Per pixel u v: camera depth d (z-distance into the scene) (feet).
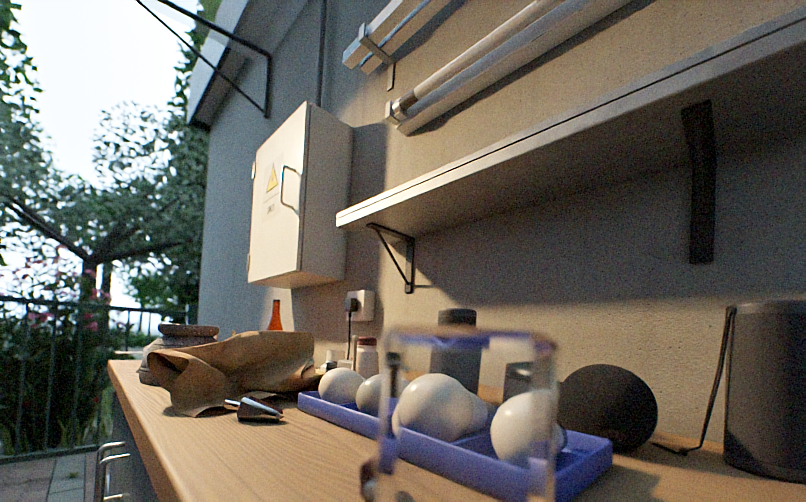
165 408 1.394
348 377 1.434
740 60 0.975
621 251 1.652
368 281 3.153
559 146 1.394
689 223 1.468
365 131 3.322
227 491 0.697
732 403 1.034
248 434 1.097
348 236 3.444
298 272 3.156
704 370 1.407
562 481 0.685
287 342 1.798
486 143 2.267
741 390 1.008
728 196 1.382
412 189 1.966
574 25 1.808
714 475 0.948
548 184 1.720
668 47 1.558
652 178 1.575
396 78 3.011
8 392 7.898
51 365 6.843
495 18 2.269
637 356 1.581
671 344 1.491
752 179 1.334
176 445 0.957
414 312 2.684
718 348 1.379
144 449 1.079
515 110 2.121
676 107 1.140
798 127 1.205
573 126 1.311
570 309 1.813
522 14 1.843
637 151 1.399
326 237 3.283
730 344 1.056
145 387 1.859
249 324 5.433
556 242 1.887
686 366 1.450
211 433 1.087
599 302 1.711
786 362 0.934
